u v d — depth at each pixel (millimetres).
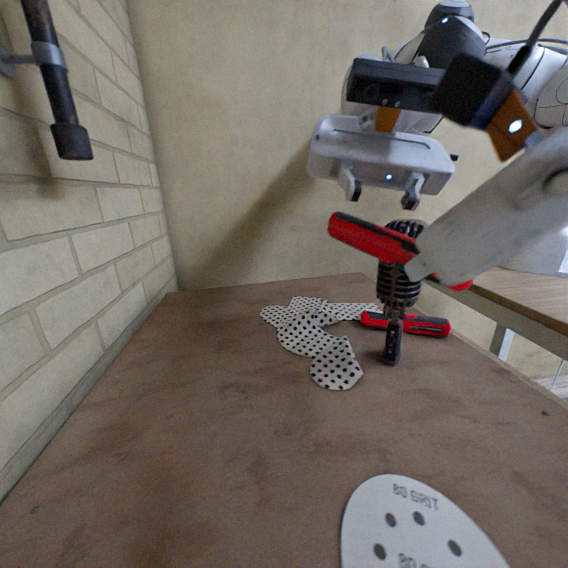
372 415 284
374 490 213
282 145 801
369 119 344
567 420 263
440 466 229
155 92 712
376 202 902
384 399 304
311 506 206
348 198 290
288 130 789
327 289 645
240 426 282
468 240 124
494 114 160
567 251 527
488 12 761
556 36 808
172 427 286
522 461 228
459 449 242
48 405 312
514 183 108
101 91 491
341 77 763
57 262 344
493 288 504
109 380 369
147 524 202
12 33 302
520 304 437
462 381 323
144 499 219
